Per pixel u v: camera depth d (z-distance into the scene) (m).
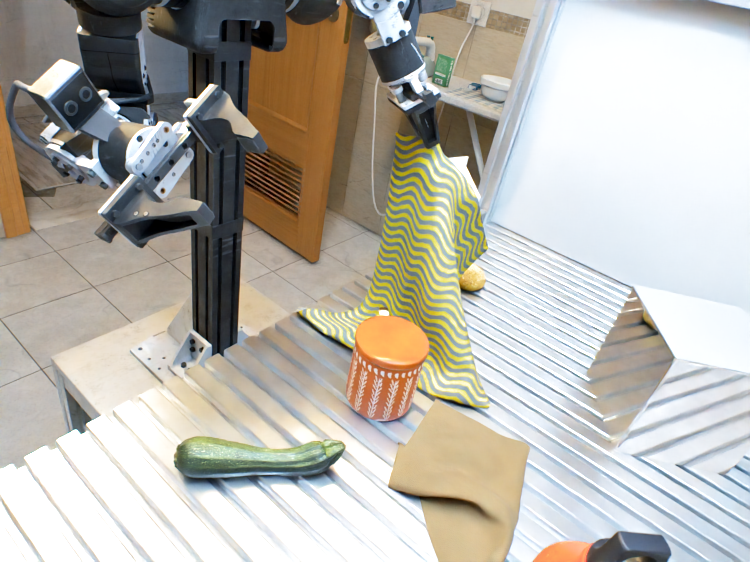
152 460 0.543
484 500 0.517
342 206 2.692
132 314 1.777
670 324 0.627
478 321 0.844
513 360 0.775
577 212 1.059
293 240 2.282
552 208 1.089
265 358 0.684
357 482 0.552
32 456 0.510
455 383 0.675
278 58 2.000
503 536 0.497
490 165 1.102
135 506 0.487
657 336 0.615
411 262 0.706
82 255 2.008
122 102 0.606
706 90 0.859
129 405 0.582
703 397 0.595
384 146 2.391
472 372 0.676
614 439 0.662
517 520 0.532
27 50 2.906
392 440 0.622
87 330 1.675
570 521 0.571
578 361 0.804
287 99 2.038
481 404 0.672
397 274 0.742
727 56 0.827
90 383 0.923
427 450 0.593
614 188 0.999
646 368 0.624
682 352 0.580
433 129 0.642
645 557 0.273
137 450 0.537
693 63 0.858
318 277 2.176
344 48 1.782
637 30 0.891
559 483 0.601
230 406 0.606
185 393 0.610
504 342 0.809
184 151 0.457
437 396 0.675
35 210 2.216
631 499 0.598
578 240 1.077
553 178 1.067
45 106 0.419
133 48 0.593
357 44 2.302
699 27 0.837
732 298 0.936
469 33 1.934
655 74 0.896
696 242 0.943
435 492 0.532
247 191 2.395
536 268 1.035
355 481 0.552
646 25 0.880
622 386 0.670
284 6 0.692
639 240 1.003
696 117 0.880
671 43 0.867
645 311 0.650
